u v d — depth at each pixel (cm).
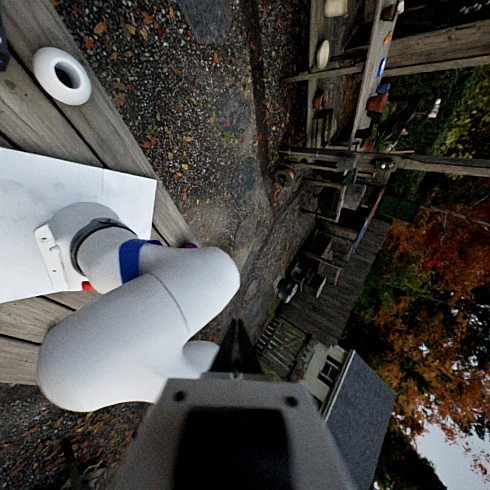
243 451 7.4
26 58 30.6
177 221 64.2
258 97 180.7
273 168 242.2
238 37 143.6
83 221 36.7
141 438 8.7
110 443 200.1
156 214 57.5
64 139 37.1
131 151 46.5
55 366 16.0
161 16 105.1
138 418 220.0
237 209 219.7
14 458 131.6
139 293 21.2
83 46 87.8
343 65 288.2
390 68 292.2
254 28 151.4
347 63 296.3
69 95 31.8
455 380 1851.5
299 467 7.8
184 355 26.7
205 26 123.3
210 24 125.1
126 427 210.9
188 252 28.2
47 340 17.3
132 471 7.5
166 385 11.7
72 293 48.0
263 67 172.6
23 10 28.9
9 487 136.1
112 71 98.0
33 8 29.5
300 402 10.8
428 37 253.0
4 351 42.0
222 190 189.8
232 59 146.0
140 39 102.0
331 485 7.3
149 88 113.3
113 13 91.3
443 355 2175.0
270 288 405.2
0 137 31.5
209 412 8.6
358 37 265.3
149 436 8.8
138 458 7.9
